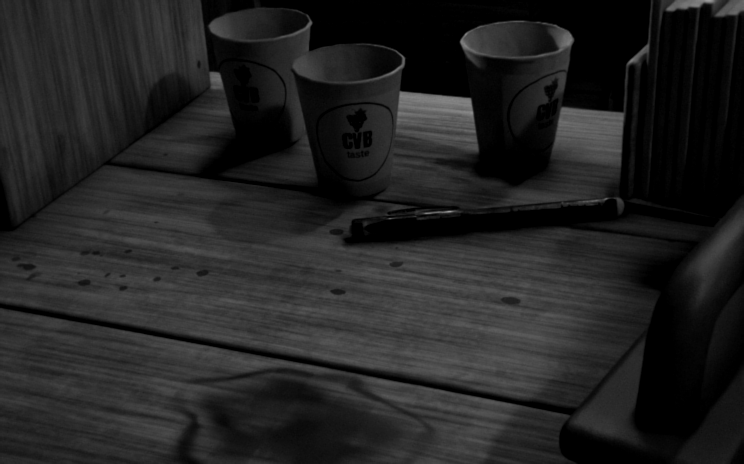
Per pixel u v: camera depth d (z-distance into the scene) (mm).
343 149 696
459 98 847
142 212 716
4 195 693
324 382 554
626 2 2215
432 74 2048
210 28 772
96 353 586
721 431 443
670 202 679
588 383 544
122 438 526
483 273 633
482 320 594
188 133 816
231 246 673
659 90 655
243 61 751
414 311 604
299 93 700
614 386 469
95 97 758
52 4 708
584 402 463
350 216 698
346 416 531
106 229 699
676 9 632
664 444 437
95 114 760
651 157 673
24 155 702
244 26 797
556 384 544
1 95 678
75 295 635
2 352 591
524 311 599
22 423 540
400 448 510
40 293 639
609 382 472
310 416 531
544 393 539
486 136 731
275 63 752
